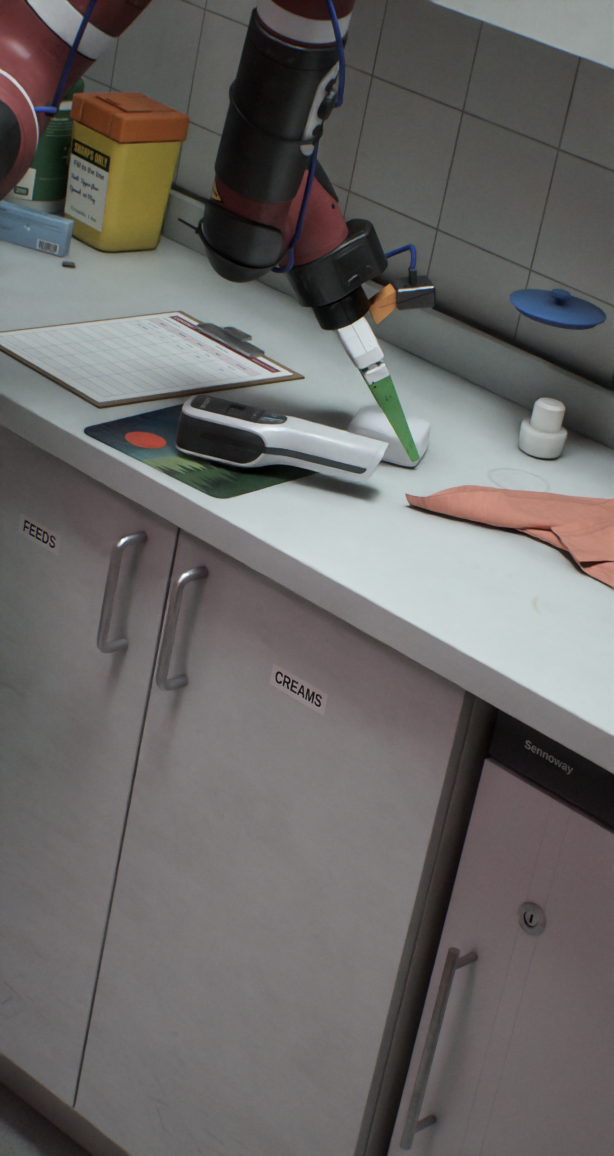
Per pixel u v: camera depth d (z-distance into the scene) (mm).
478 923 2518
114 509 2712
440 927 2576
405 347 3157
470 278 3112
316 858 2603
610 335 2986
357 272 2702
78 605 2781
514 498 2759
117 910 2833
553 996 2469
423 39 3092
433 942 2579
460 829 2523
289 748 2599
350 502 2670
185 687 2688
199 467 2676
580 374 3033
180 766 2717
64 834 2871
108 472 2676
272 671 2594
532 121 3004
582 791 2399
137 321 3058
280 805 2624
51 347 2918
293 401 2918
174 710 2707
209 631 2647
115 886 2827
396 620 2437
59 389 2813
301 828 2609
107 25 2461
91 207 3285
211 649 2650
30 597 2833
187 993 2778
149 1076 2849
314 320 3203
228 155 2476
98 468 2685
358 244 2691
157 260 3307
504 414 3013
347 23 2382
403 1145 2585
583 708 2321
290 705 2587
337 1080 2643
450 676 2404
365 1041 2604
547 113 2987
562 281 3018
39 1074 2985
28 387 2800
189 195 3420
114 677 2762
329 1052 2643
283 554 2524
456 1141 2594
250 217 2511
